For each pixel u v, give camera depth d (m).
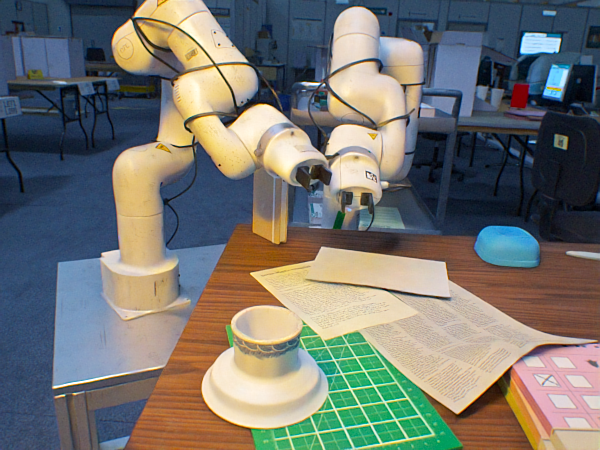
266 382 0.456
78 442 0.719
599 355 0.511
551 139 2.038
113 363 0.728
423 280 0.750
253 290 0.696
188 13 0.697
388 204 1.897
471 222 3.518
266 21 13.844
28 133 6.080
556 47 9.259
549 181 2.037
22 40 5.305
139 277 0.842
